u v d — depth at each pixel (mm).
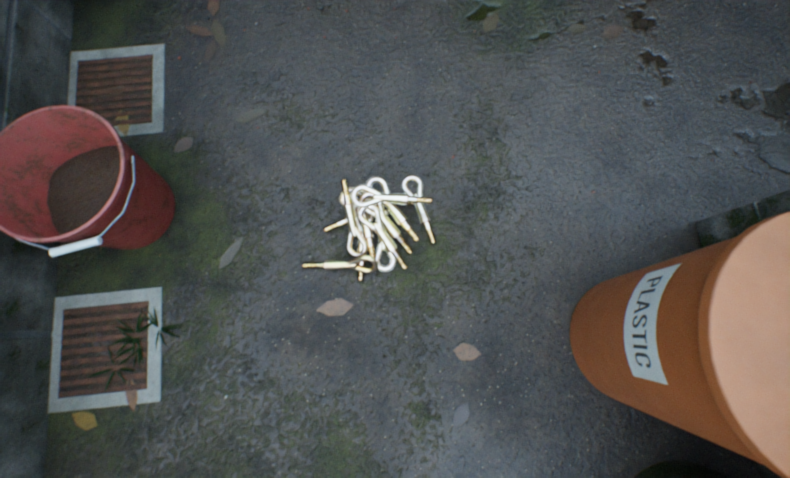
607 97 1134
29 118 837
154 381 984
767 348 502
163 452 954
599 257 1045
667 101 1132
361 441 958
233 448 955
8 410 872
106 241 906
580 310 973
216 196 1078
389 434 961
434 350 999
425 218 1043
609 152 1102
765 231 542
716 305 523
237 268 1039
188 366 992
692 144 1106
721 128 1116
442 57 1160
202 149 1104
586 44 1168
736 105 1129
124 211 827
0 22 945
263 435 960
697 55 1161
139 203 895
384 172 1090
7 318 891
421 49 1165
